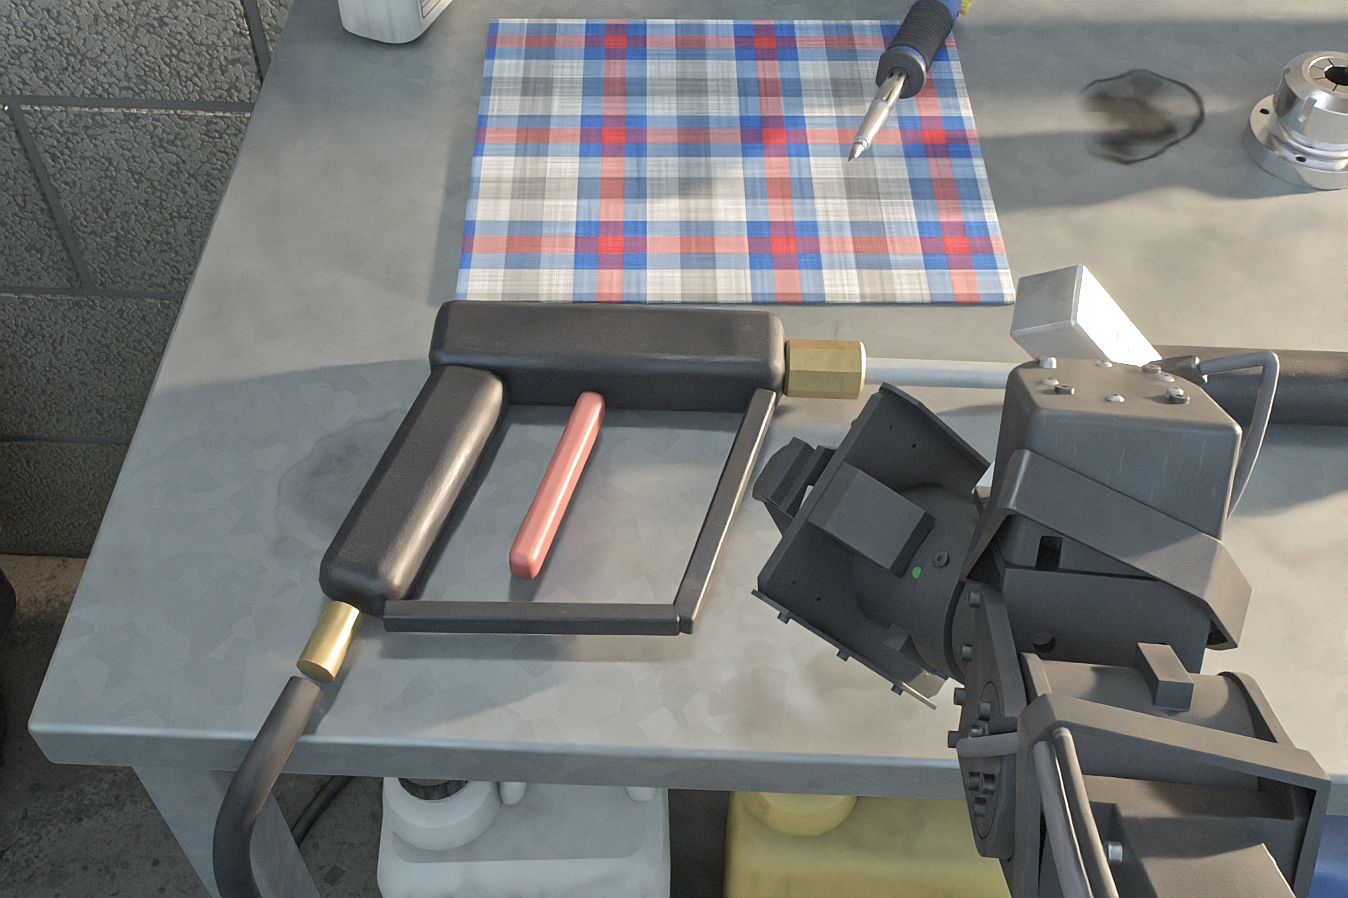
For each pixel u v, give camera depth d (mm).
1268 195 842
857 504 483
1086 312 475
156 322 1385
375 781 1524
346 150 859
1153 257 806
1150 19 958
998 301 779
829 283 786
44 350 1423
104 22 1122
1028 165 857
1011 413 431
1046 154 864
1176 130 880
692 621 620
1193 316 776
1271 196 842
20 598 1669
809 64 917
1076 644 421
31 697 1585
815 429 720
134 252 1313
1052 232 819
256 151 858
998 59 927
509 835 929
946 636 472
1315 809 331
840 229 815
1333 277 797
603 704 618
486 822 928
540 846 924
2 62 1155
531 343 701
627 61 917
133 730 608
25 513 1640
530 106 885
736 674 628
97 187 1254
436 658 632
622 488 695
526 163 849
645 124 875
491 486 694
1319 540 679
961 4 933
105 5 1110
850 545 482
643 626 621
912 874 924
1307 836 333
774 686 624
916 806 945
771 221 818
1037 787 335
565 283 783
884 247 805
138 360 1429
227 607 648
